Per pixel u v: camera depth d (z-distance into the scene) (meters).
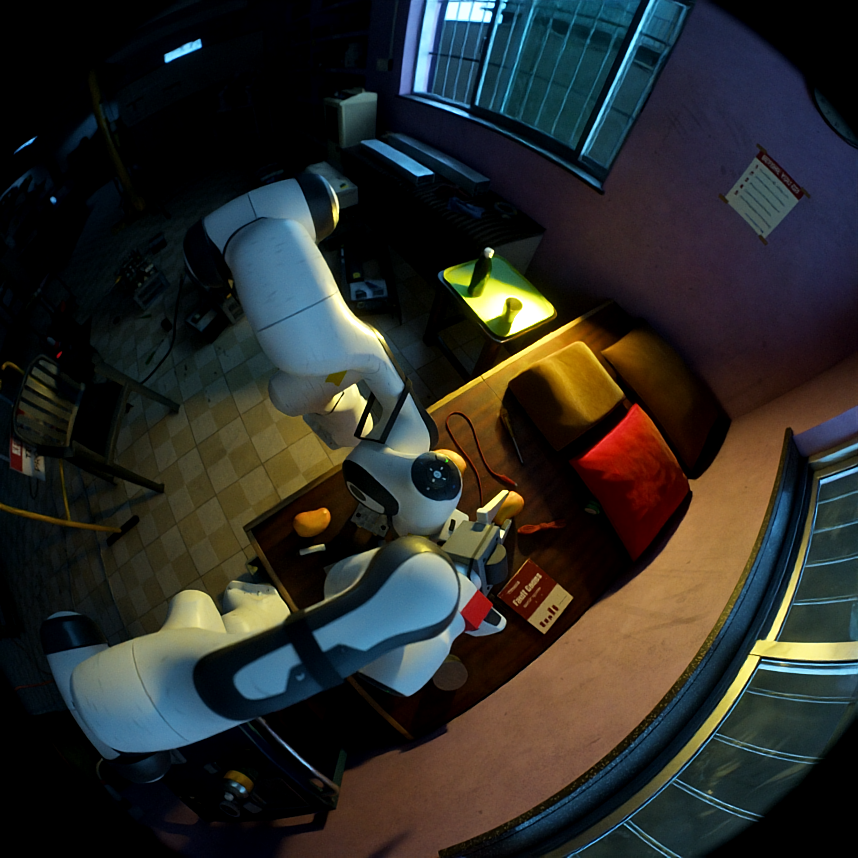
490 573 0.403
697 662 0.319
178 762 0.222
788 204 0.354
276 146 2.532
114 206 2.018
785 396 0.719
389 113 1.524
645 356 1.018
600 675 0.503
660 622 0.522
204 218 0.245
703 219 0.703
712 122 0.382
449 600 0.238
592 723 0.375
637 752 0.245
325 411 0.620
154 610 0.933
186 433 1.287
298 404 0.539
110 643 0.742
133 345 1.391
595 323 1.209
